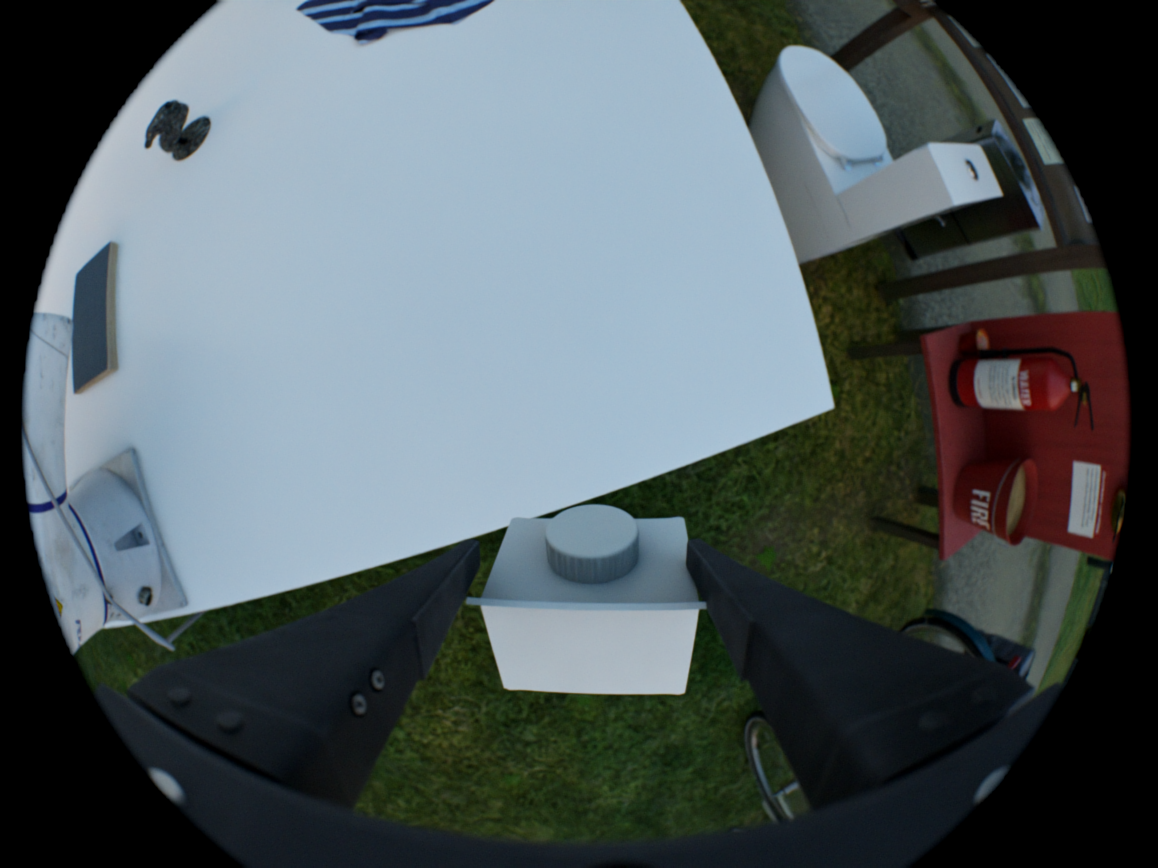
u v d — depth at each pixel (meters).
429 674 1.341
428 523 0.469
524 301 0.474
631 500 1.426
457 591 0.121
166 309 0.395
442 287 0.458
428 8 0.420
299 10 0.382
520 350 0.477
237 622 1.211
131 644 1.093
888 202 0.908
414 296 0.454
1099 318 0.579
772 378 0.531
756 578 0.110
